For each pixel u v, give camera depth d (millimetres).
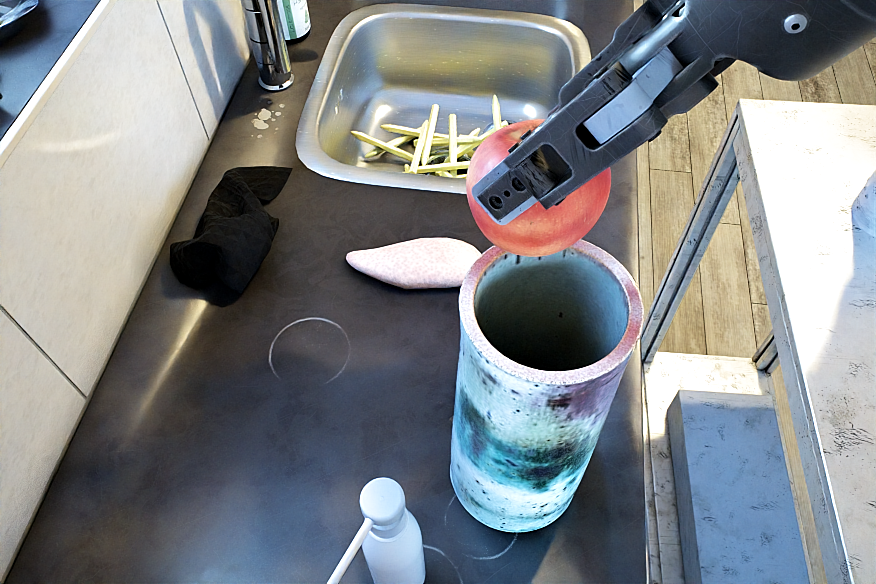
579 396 447
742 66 2500
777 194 957
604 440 724
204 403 752
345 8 1159
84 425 739
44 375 678
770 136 1021
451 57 1202
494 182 287
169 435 732
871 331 831
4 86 637
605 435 727
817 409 775
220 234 809
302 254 866
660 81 223
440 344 791
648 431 1564
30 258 640
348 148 1170
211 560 659
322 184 933
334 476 705
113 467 712
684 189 2166
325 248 871
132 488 700
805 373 800
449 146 1162
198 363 780
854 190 959
